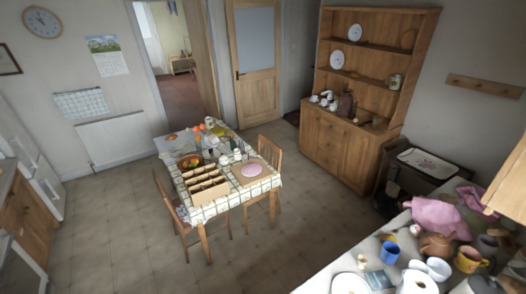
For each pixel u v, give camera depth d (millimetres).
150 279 2179
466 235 1396
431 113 2364
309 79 4886
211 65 3791
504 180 841
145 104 3436
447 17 2042
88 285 2165
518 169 802
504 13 1775
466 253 1279
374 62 2653
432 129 2403
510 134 1945
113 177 3374
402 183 2876
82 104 2981
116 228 2653
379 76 2653
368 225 2583
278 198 2576
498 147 2030
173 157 2419
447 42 2091
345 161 2923
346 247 2374
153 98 3456
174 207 2224
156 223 2685
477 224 1486
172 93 6059
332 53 3069
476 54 1961
